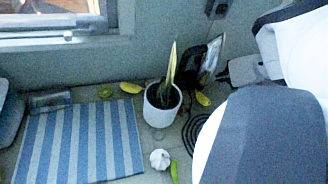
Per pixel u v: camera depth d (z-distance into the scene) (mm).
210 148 87
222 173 74
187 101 661
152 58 646
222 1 481
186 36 602
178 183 478
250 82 552
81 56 561
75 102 601
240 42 696
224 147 79
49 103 581
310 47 146
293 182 59
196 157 102
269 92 88
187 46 641
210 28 600
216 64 598
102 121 557
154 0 474
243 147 72
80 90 635
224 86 948
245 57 560
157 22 530
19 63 526
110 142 517
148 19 515
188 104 653
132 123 564
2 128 438
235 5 551
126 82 685
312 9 210
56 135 511
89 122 549
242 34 662
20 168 446
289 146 65
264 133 71
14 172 440
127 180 468
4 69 530
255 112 79
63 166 461
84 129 533
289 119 72
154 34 563
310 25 188
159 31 558
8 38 459
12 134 488
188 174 496
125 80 707
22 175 438
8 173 446
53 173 448
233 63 599
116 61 615
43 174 444
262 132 72
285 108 76
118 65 632
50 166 458
